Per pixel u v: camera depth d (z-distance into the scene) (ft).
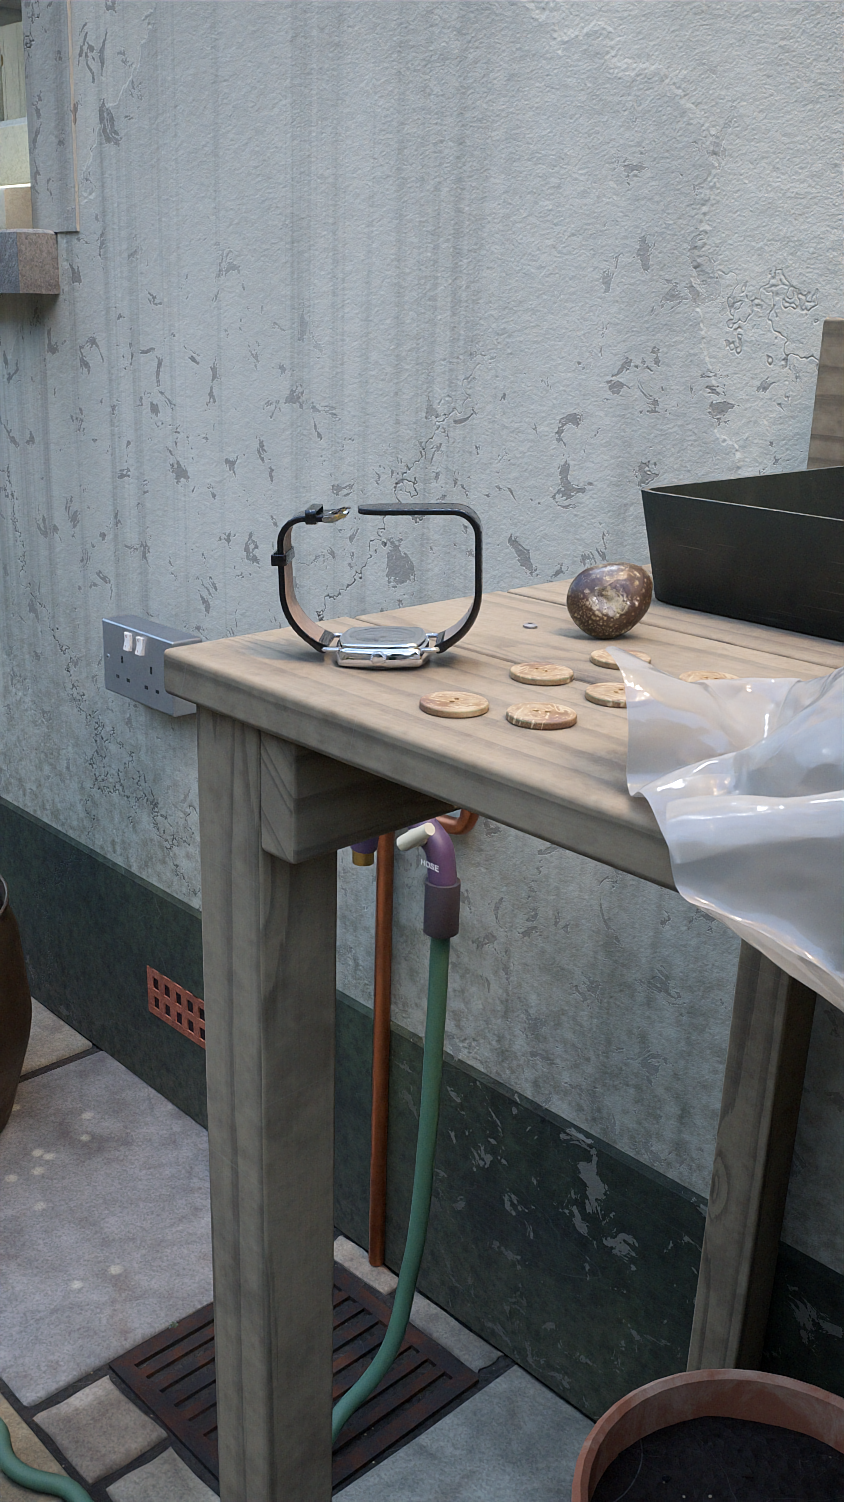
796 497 2.470
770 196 2.854
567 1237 4.008
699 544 2.078
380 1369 3.951
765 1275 3.354
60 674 5.617
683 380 3.111
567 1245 4.016
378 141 3.656
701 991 3.453
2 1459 3.816
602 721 1.539
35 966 6.380
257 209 4.084
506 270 3.425
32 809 6.078
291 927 1.848
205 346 4.418
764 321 2.928
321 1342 2.138
